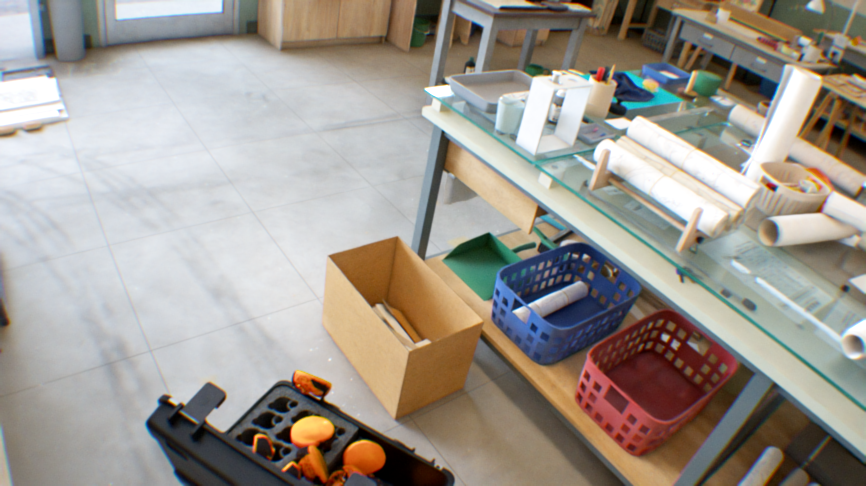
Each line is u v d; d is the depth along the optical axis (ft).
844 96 10.356
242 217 7.934
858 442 3.041
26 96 9.454
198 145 9.316
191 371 5.692
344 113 11.191
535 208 5.160
